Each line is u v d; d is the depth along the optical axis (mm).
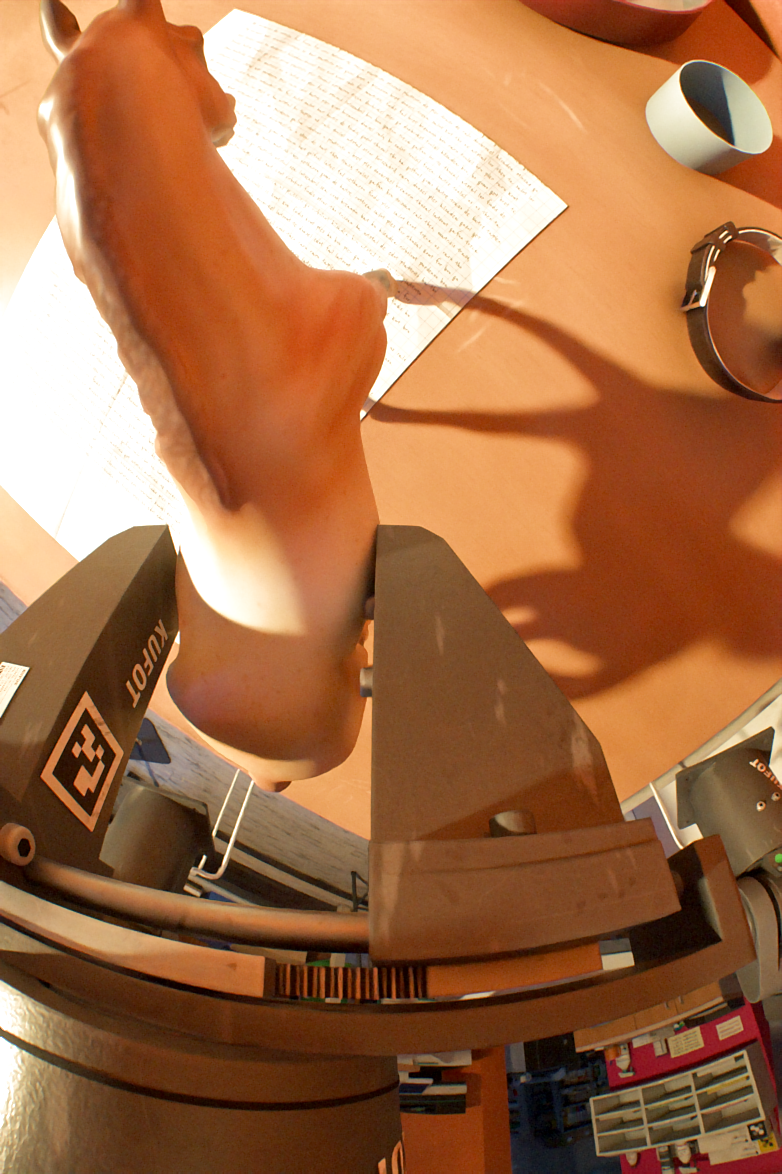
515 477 194
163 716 262
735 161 106
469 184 140
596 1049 1371
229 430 62
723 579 214
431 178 139
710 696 249
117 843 244
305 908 2122
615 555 209
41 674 61
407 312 165
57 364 168
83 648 66
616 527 203
